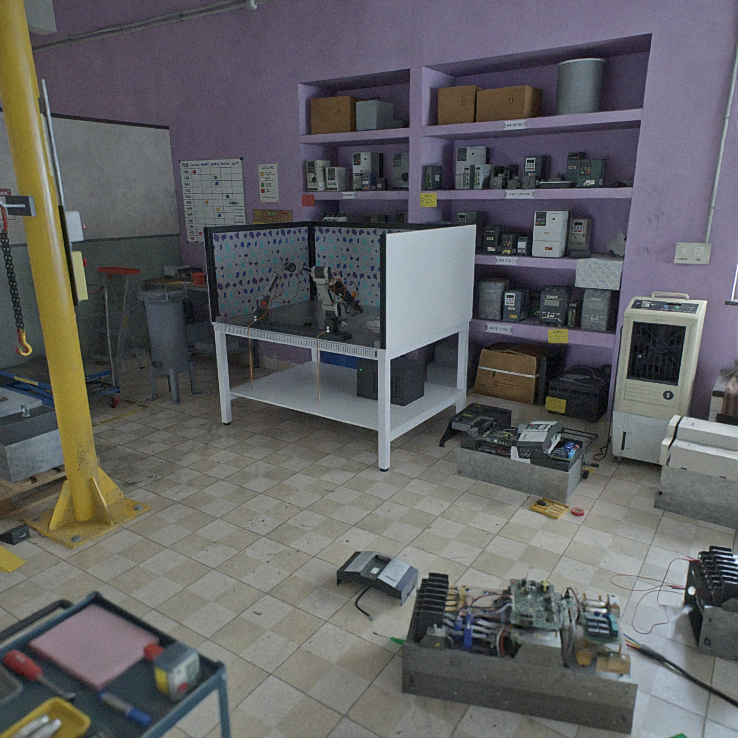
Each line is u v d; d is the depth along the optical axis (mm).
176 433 4098
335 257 4638
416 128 4224
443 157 4522
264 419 4335
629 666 1766
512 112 3912
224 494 3261
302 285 4731
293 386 4297
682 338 3247
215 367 5645
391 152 4926
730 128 3250
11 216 4564
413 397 3958
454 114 4142
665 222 3516
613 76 3930
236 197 5290
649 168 3496
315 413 3773
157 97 5546
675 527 2920
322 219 5164
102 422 4308
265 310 3808
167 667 1194
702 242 3440
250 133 5050
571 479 3204
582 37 3530
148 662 1269
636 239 3620
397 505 3129
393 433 3502
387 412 3409
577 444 3316
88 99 6081
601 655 1800
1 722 1180
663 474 3031
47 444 3225
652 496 3212
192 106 5336
